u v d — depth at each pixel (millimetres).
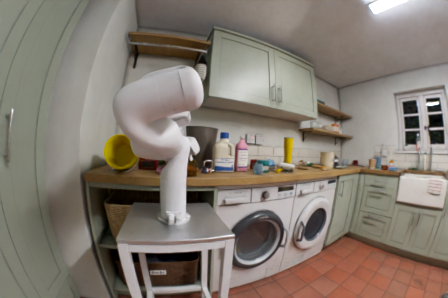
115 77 952
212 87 1117
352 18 753
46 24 258
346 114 1899
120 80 1084
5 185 188
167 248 395
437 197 447
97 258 599
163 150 336
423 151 860
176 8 988
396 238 787
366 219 1215
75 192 555
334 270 918
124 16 756
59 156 527
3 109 176
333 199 1256
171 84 251
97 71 644
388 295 358
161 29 1253
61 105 525
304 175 1019
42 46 295
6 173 201
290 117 1594
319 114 1969
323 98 2019
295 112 1391
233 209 888
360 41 977
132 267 361
